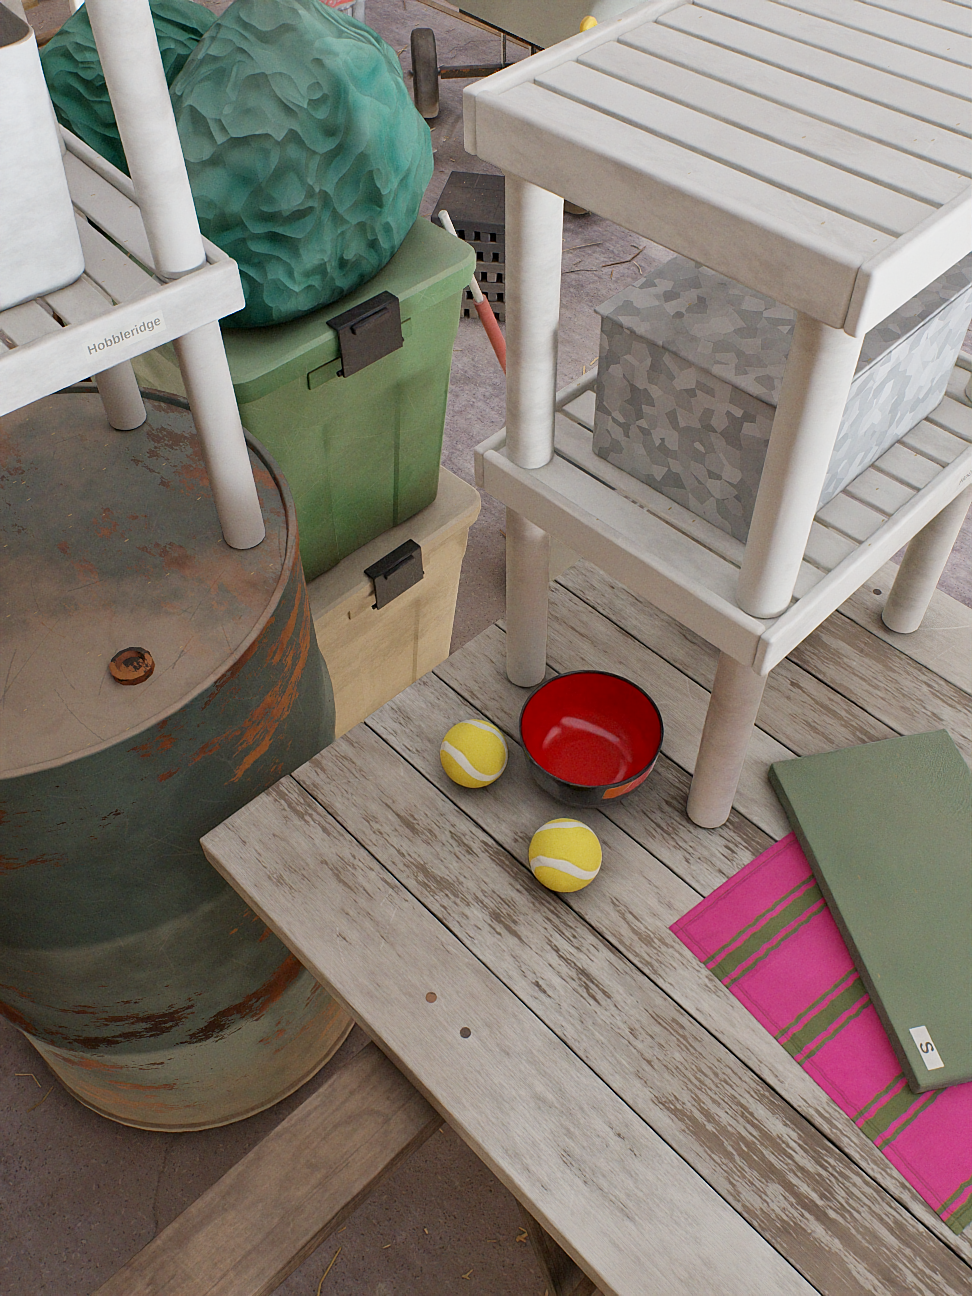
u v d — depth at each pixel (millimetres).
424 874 1094
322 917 1066
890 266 629
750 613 883
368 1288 1571
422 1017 1004
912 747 1154
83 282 940
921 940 1021
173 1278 912
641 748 1160
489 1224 1621
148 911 1225
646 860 1101
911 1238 888
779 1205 904
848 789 1123
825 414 732
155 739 1050
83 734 1031
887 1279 871
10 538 1192
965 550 2460
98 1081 1582
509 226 832
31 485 1244
